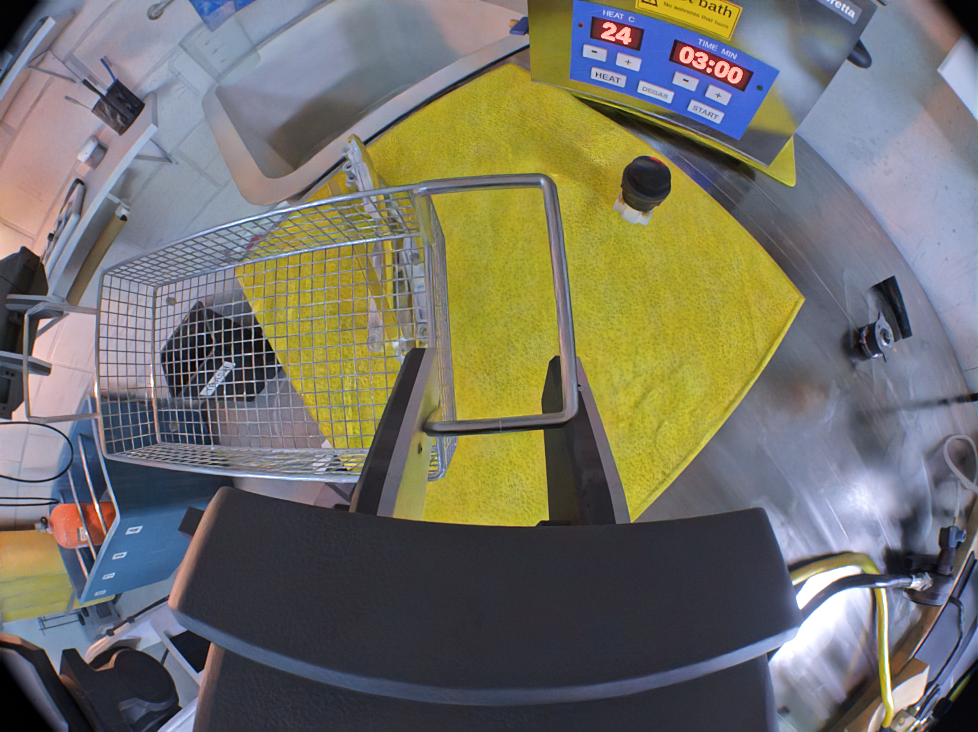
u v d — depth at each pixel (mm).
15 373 90
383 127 344
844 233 248
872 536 185
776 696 164
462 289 276
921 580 121
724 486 225
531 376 257
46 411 558
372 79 725
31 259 101
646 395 245
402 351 252
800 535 204
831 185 260
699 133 269
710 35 167
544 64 273
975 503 143
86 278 447
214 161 664
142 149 471
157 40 306
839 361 227
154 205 602
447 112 321
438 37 556
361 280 289
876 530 186
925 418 194
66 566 586
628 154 287
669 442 236
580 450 71
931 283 213
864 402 215
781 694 163
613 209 277
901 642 131
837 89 195
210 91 458
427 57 648
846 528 195
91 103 279
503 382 258
